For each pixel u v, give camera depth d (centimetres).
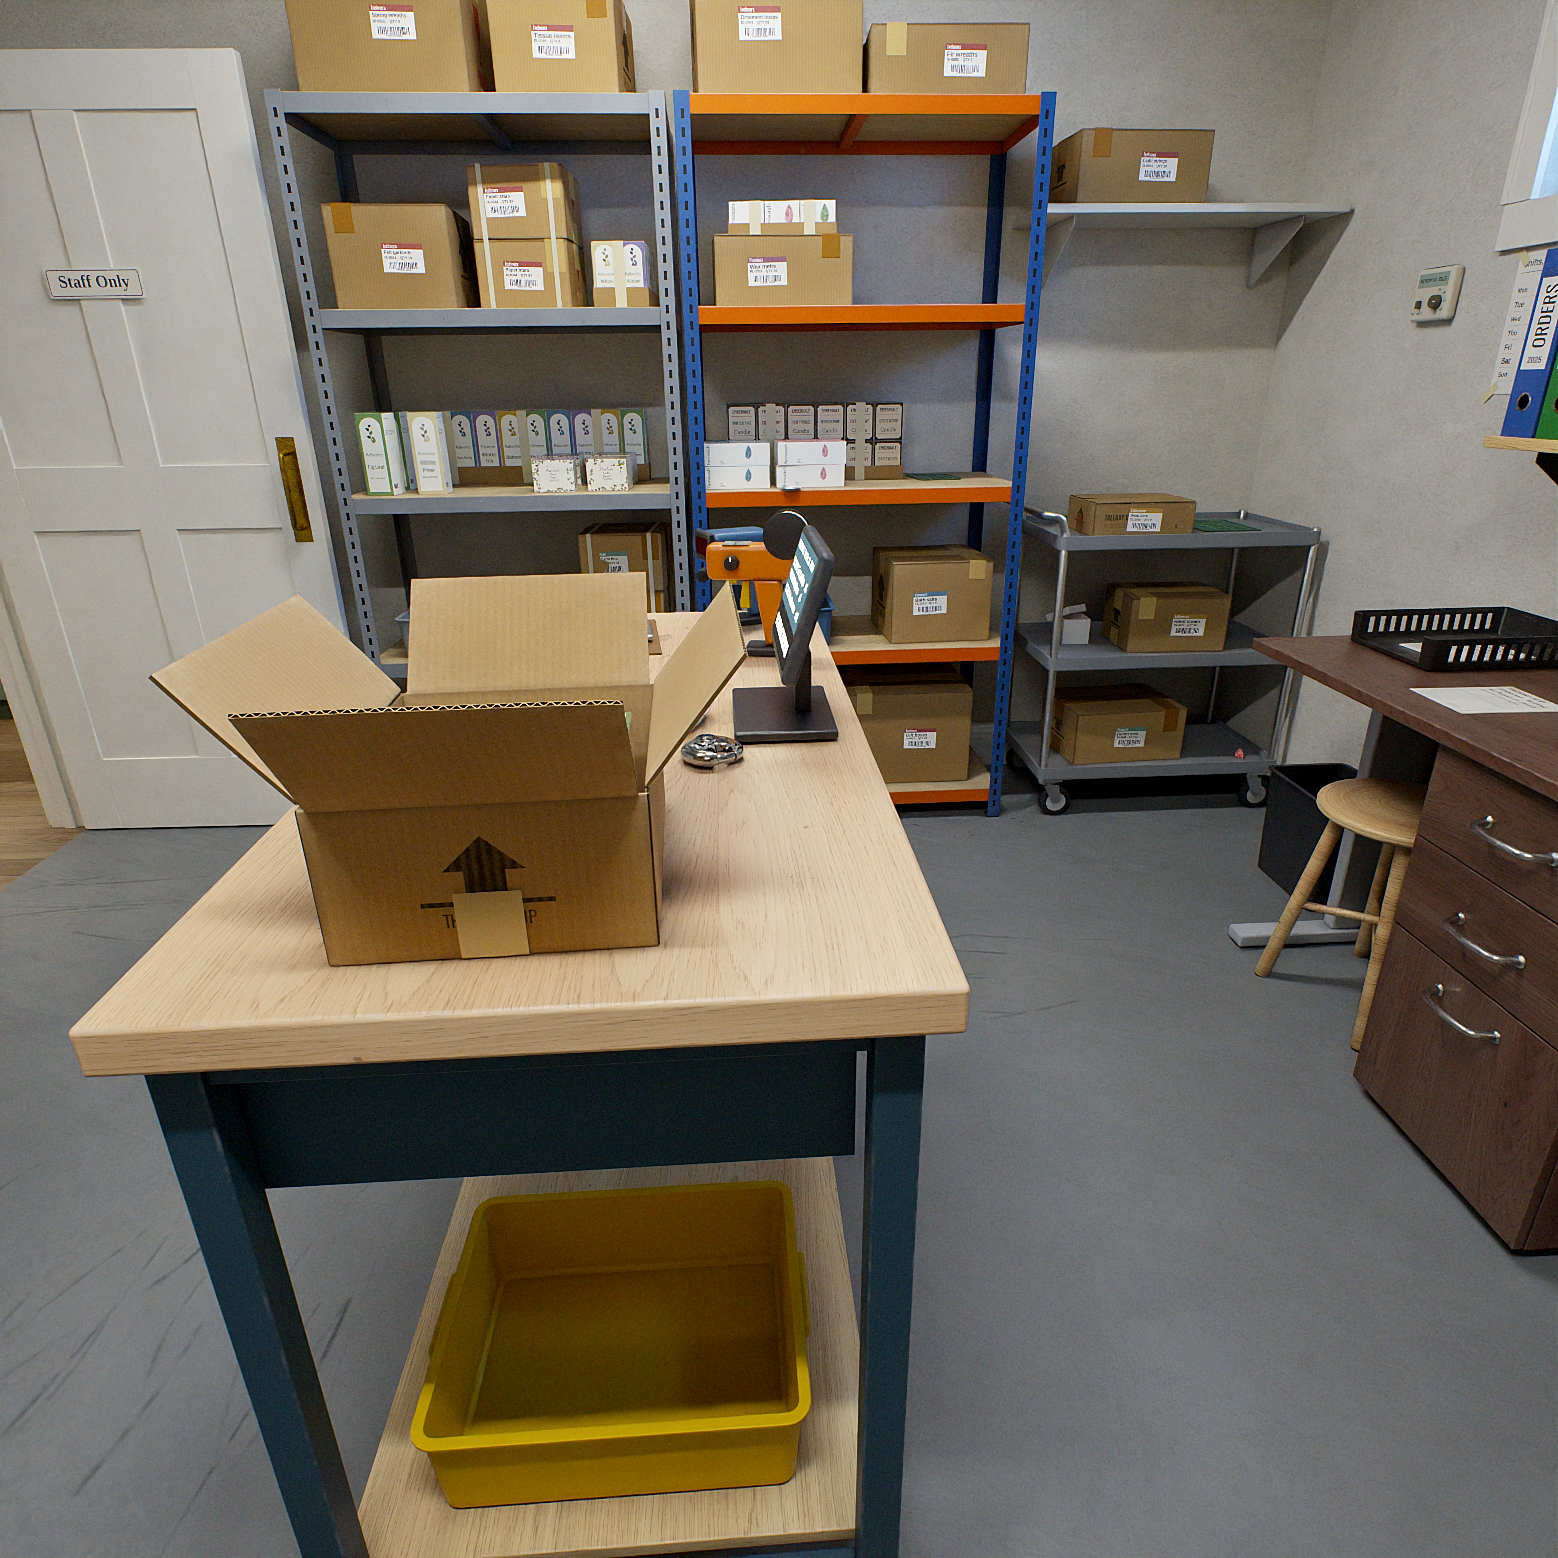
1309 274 283.3
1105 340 298.0
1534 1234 148.5
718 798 97.0
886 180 277.9
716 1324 118.1
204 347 254.0
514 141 267.9
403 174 269.8
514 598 92.6
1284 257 292.4
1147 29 268.2
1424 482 240.0
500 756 60.8
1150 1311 144.0
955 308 249.9
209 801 301.9
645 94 228.0
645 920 70.7
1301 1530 116.5
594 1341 116.2
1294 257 290.4
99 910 258.3
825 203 248.0
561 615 92.5
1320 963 228.3
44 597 276.6
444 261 245.4
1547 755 146.0
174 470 264.6
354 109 225.5
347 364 287.0
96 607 278.9
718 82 232.1
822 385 297.7
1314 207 260.6
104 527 269.7
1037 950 235.0
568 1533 97.3
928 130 262.6
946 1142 176.3
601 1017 65.4
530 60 231.4
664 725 73.3
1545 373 176.0
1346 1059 196.3
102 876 276.3
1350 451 267.8
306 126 245.3
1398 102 244.3
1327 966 227.2
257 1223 74.7
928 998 66.5
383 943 69.3
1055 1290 147.5
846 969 68.7
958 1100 186.5
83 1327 143.7
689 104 229.2
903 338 294.1
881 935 72.8
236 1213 72.3
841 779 101.3
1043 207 242.2
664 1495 100.5
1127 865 275.2
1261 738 317.8
